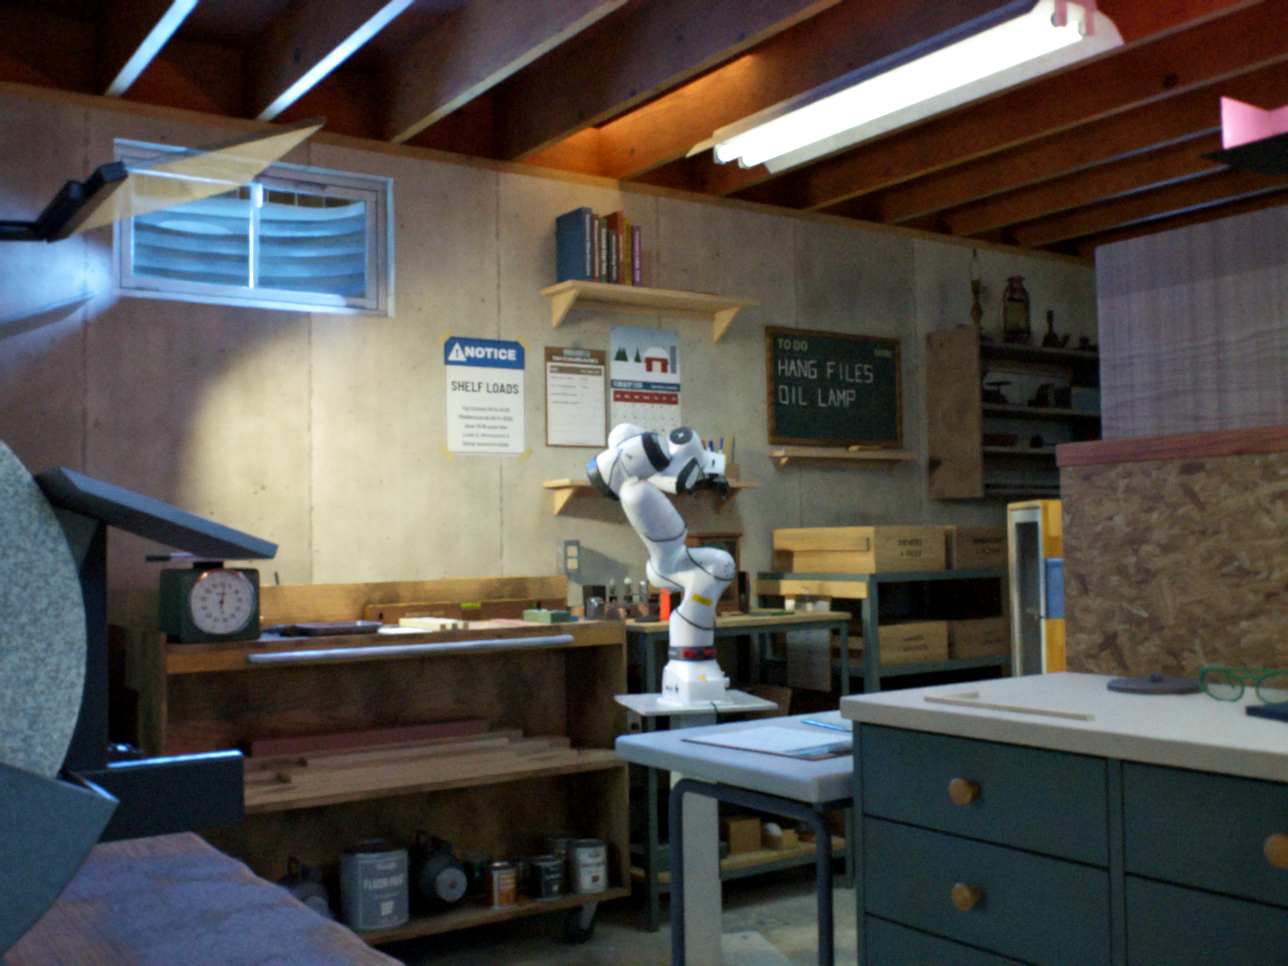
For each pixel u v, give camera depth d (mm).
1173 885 1527
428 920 3347
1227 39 3454
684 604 3354
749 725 2536
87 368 3431
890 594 5015
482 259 4101
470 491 4040
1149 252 2238
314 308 3839
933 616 4937
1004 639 4560
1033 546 4524
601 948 3523
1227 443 2015
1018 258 5524
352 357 3845
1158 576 2114
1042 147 4456
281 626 3364
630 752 2378
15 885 402
